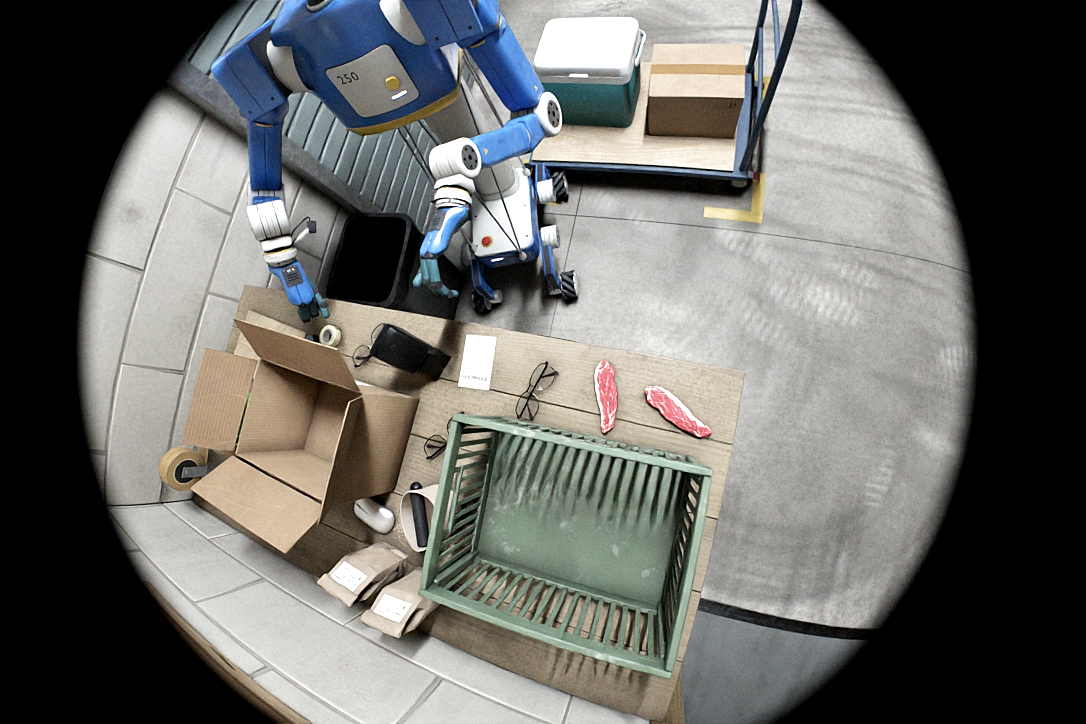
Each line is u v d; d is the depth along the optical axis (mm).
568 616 607
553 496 776
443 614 804
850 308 1403
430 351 875
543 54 1391
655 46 1387
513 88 779
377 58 700
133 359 907
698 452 722
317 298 839
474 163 676
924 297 1319
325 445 958
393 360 806
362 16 623
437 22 608
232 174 1083
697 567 686
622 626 599
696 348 1550
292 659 628
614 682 686
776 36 998
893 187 1412
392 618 658
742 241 1566
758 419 1440
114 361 856
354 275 1582
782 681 1232
